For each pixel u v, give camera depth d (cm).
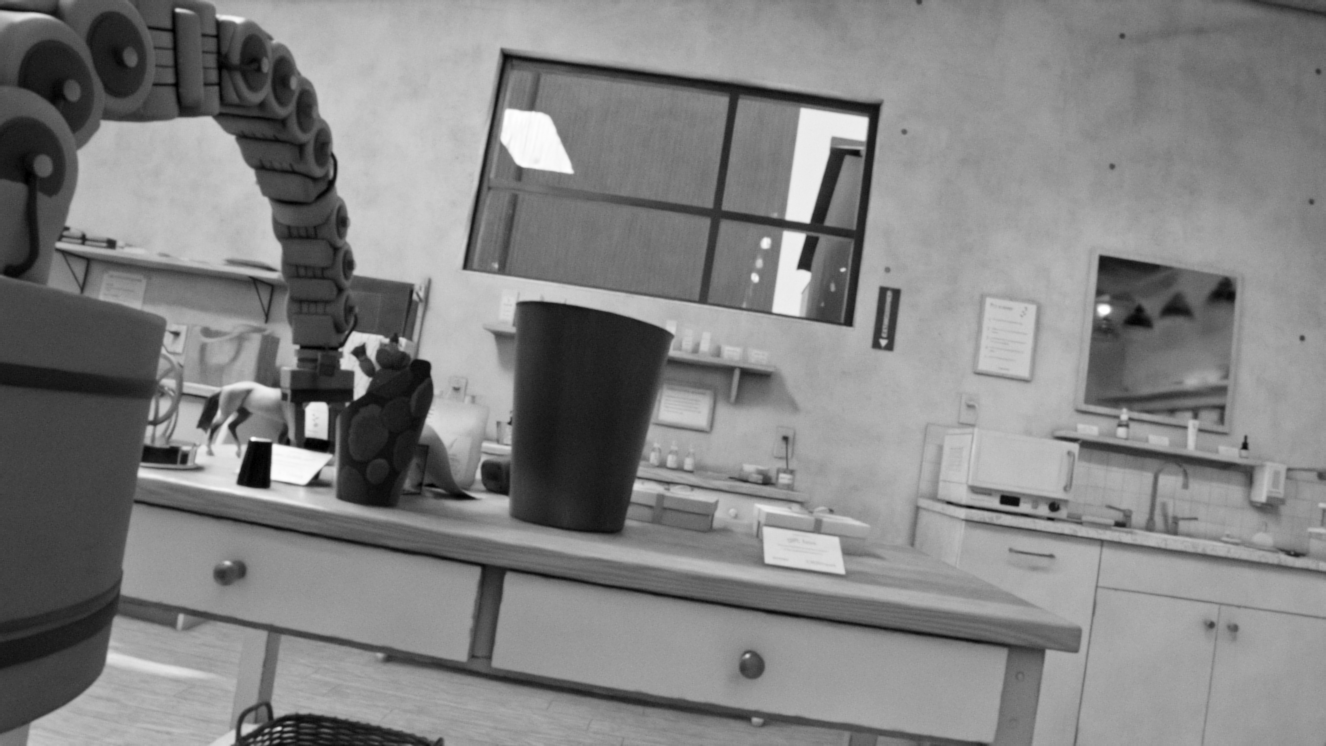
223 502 86.1
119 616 255.3
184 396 256.3
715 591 84.3
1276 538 293.5
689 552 98.1
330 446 113.2
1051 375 301.2
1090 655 241.5
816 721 86.1
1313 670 239.5
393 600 86.1
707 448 301.7
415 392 94.7
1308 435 297.2
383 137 314.1
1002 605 91.0
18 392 39.0
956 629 83.4
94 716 181.1
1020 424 300.0
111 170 315.8
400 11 318.4
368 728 126.2
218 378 284.0
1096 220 305.6
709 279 313.9
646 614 85.4
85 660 46.5
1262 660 240.1
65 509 42.7
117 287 311.4
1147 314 300.2
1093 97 309.6
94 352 43.3
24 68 47.4
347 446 92.9
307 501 88.5
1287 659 240.0
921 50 312.4
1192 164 306.6
